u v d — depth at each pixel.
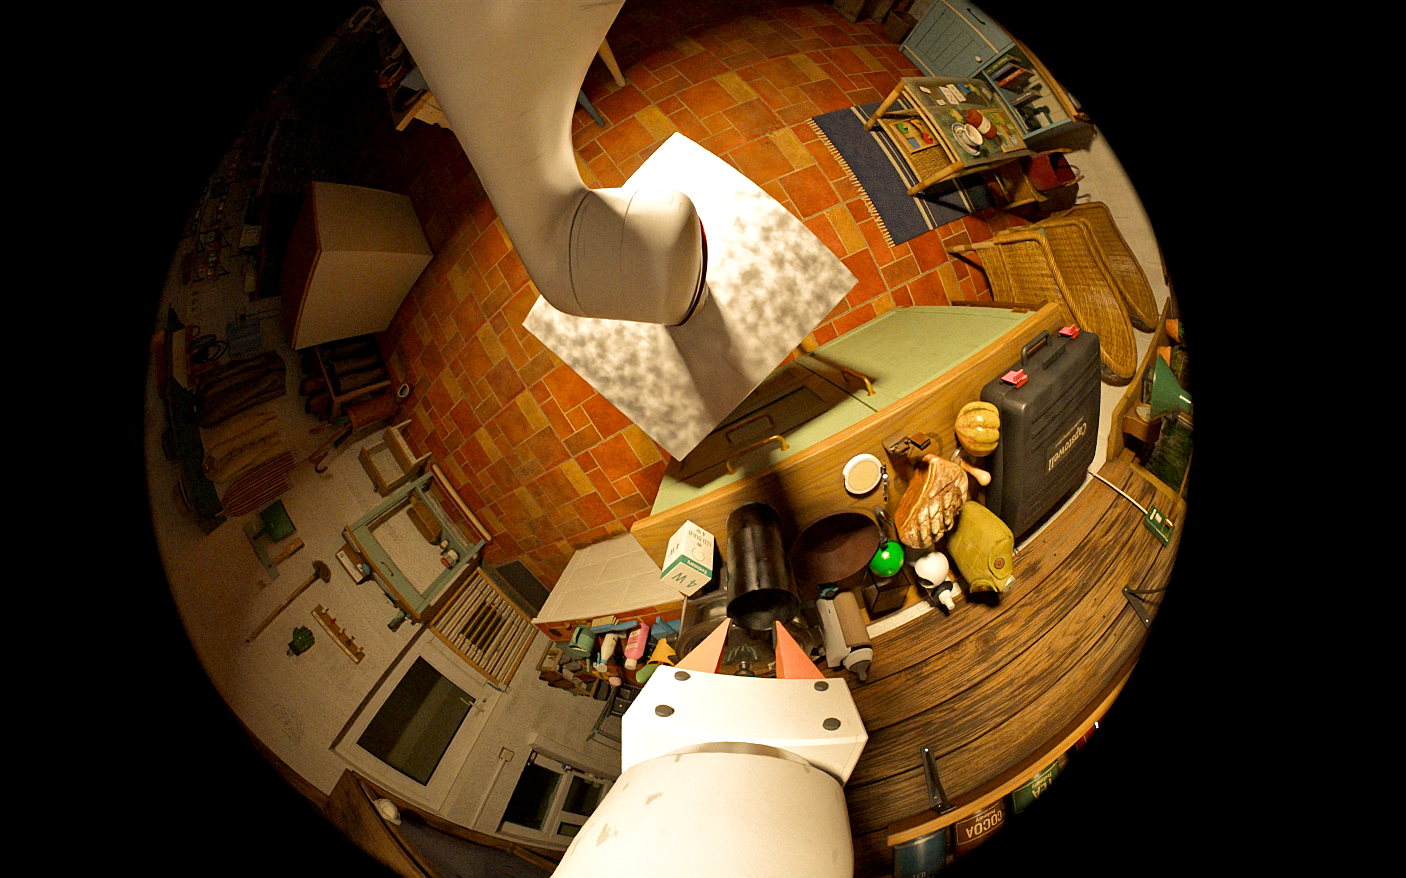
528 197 0.107
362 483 1.450
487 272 1.316
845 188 0.933
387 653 1.031
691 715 0.073
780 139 0.899
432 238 1.274
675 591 1.079
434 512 1.730
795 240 0.388
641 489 1.604
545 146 0.088
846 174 0.904
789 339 0.444
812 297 0.414
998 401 0.320
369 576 1.216
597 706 2.144
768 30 0.587
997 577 0.283
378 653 0.976
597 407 1.480
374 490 1.523
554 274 0.153
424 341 1.516
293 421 1.027
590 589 1.371
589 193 0.143
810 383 0.823
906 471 0.448
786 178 0.972
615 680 1.333
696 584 0.457
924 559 0.425
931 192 0.813
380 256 0.964
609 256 0.143
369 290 1.094
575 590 1.424
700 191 0.383
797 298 0.419
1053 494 0.279
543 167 0.099
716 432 0.929
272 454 0.785
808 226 1.038
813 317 0.425
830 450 0.461
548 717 1.690
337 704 0.496
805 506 0.503
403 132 0.968
